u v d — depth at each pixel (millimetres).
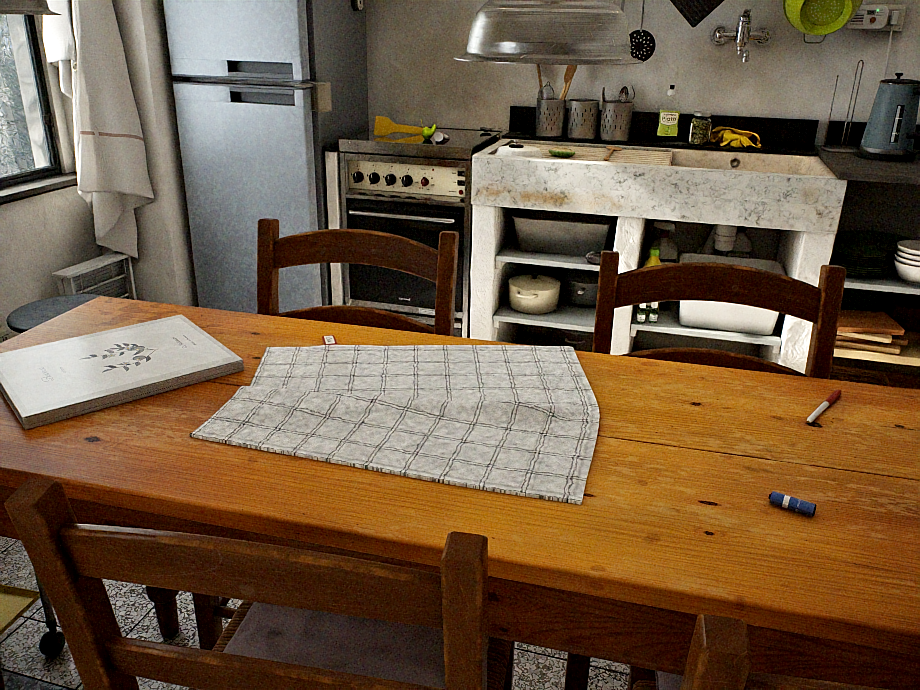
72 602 748
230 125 2793
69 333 1349
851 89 2748
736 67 2828
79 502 984
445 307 1576
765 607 743
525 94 3076
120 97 2742
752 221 2454
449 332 1589
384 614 671
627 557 807
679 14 2817
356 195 2856
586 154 2766
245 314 1449
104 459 968
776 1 2717
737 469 970
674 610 813
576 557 806
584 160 2574
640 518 871
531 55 835
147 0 2701
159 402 1113
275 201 2841
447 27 3067
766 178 2396
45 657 1679
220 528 938
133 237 2987
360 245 1623
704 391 1176
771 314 2589
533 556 806
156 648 769
